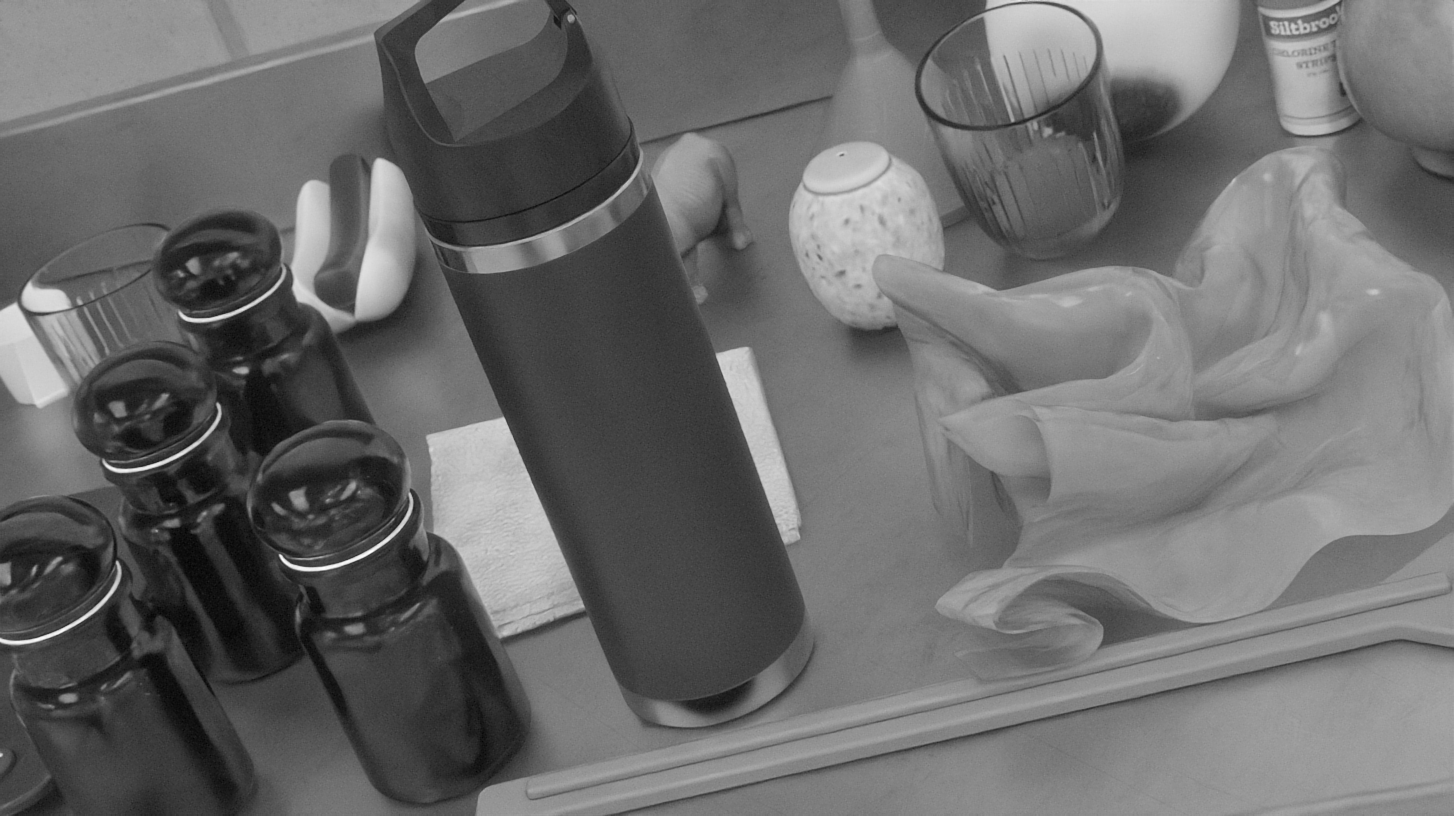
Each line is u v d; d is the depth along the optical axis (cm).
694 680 74.8
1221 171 97.9
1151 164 100.4
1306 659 69.8
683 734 76.2
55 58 122.3
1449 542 71.3
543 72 66.9
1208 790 66.4
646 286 68.4
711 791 73.0
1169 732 69.0
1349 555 73.5
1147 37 93.9
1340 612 69.6
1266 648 69.7
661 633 73.9
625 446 70.0
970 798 69.2
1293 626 70.0
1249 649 69.9
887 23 114.5
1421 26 86.2
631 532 71.7
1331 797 64.7
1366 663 69.0
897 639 77.0
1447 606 68.8
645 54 116.5
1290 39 95.6
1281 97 97.9
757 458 88.5
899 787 70.6
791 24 114.9
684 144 103.4
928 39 114.7
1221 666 69.9
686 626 73.6
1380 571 72.4
